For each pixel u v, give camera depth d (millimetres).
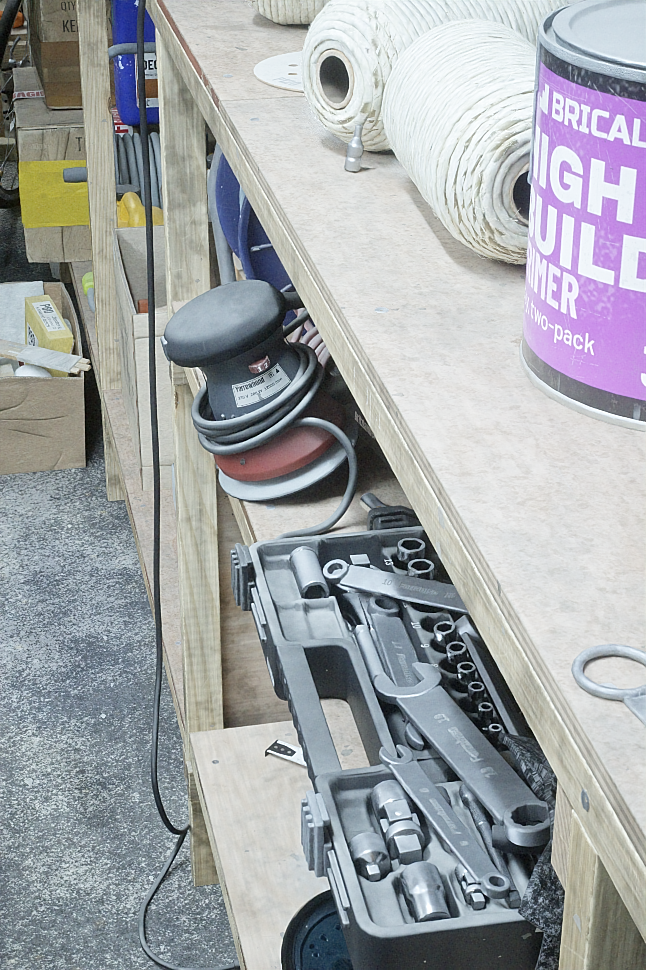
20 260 4027
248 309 1359
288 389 1386
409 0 1172
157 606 1979
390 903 955
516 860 987
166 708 2487
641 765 613
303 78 1209
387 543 1293
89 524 2951
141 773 2356
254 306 1360
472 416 856
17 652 2611
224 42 1489
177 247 1773
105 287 2841
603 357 838
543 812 978
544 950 930
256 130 1268
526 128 964
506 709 1089
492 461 814
